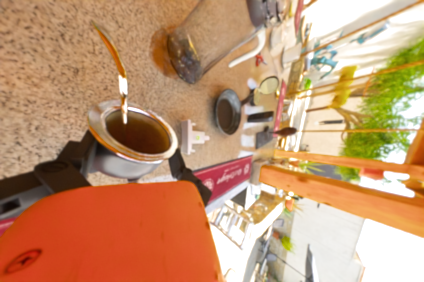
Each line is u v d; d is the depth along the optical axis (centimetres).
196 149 39.9
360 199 52.5
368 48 341.7
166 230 6.5
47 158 17.8
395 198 47.6
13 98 15.5
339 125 559.9
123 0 21.2
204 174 44.9
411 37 314.2
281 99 114.5
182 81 31.7
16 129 15.9
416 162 128.0
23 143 16.4
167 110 29.8
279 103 111.6
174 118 31.7
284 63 97.6
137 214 6.3
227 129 51.2
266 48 68.5
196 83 35.3
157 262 5.3
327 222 624.3
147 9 23.8
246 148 72.5
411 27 288.8
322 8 242.1
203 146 42.3
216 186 52.9
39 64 16.4
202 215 9.0
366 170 105.7
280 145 307.5
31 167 17.1
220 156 51.9
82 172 8.2
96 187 6.4
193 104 35.7
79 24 18.2
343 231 586.5
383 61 395.3
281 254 795.0
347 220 572.5
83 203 5.5
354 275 580.9
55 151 18.2
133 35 22.7
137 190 7.4
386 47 340.8
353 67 289.0
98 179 22.2
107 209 5.8
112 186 6.9
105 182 23.0
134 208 6.4
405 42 327.8
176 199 8.5
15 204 6.0
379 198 49.1
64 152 7.8
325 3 234.4
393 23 268.9
